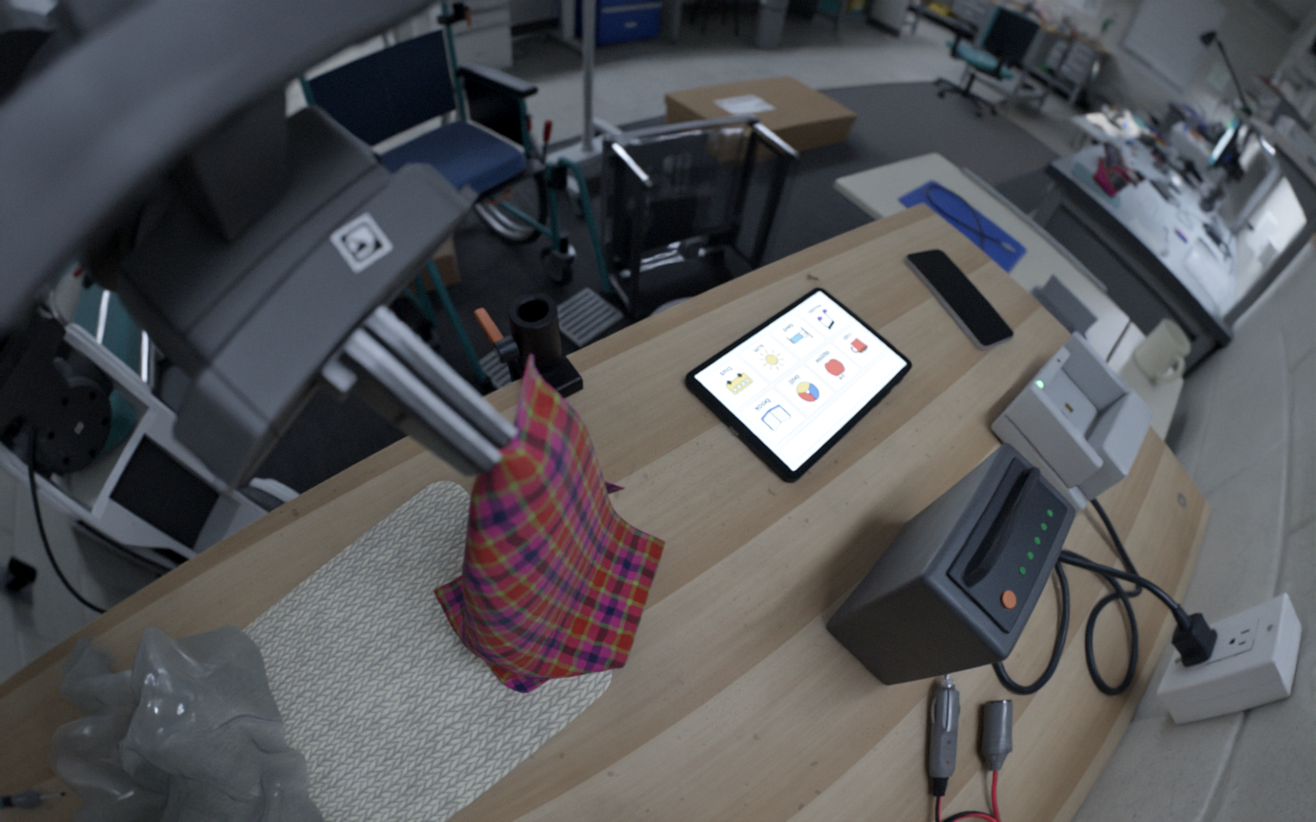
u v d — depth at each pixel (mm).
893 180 903
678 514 389
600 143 2001
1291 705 135
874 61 3444
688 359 466
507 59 2635
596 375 450
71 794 188
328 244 122
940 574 232
